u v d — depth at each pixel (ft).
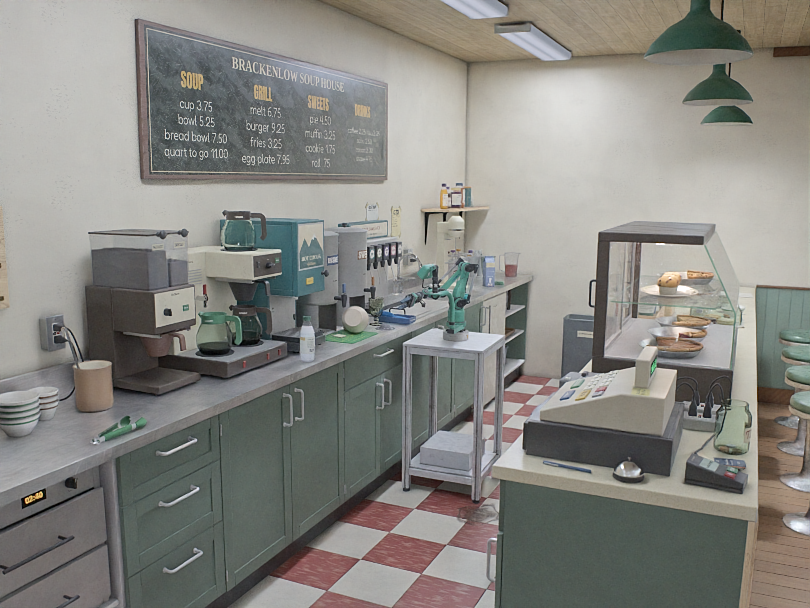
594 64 20.191
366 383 12.756
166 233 9.159
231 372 10.146
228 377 10.258
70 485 7.337
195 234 11.628
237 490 9.680
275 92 13.098
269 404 10.203
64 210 9.342
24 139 8.728
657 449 6.793
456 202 20.095
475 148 21.942
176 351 10.445
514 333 21.518
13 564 6.775
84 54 9.411
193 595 9.011
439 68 19.826
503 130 21.514
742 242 19.308
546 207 21.329
